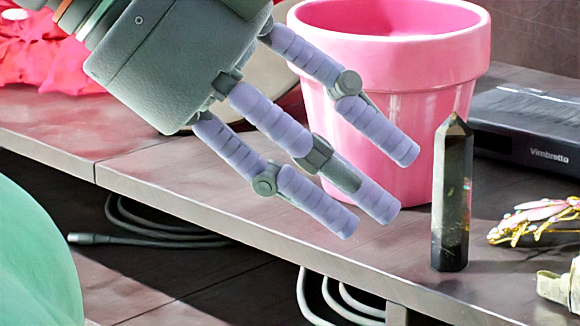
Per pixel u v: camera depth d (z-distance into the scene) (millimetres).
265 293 1066
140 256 1141
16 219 404
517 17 1276
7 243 386
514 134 931
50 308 382
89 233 1161
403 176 852
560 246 802
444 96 832
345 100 622
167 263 1126
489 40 850
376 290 774
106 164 955
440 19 918
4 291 344
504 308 717
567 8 1231
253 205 873
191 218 888
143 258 1137
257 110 573
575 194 890
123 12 563
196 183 915
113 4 569
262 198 886
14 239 391
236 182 916
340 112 626
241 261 1130
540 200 879
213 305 1045
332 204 635
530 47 1273
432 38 803
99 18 572
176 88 570
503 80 1174
